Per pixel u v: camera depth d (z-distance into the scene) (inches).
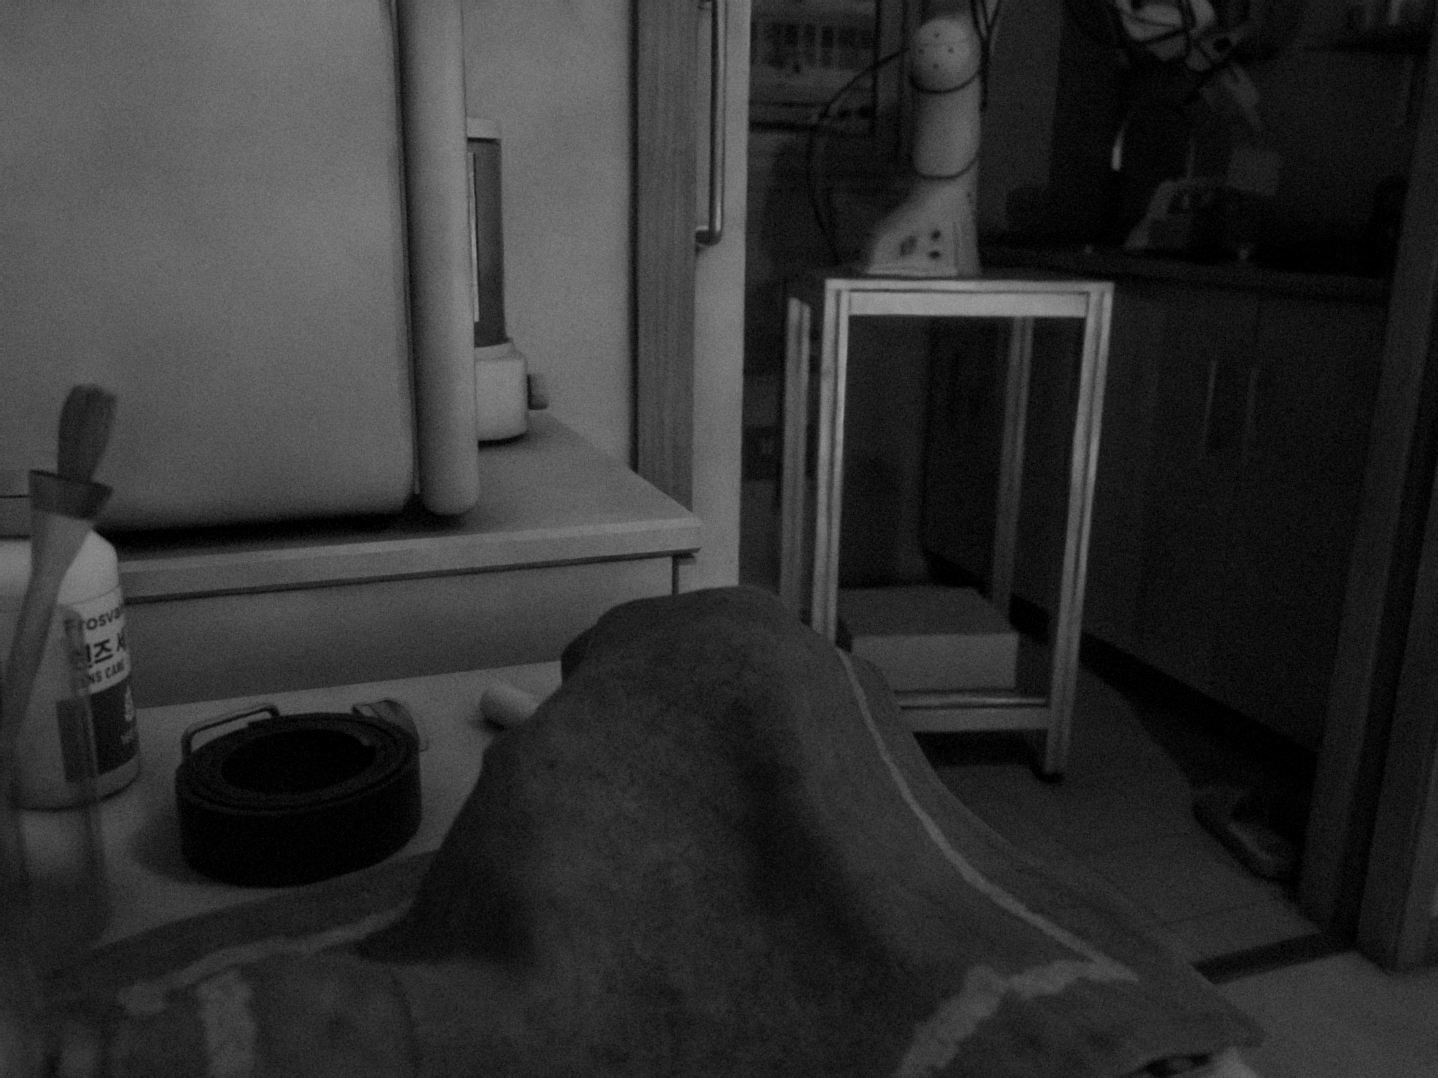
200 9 21.32
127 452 22.66
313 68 22.16
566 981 12.19
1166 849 76.76
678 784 14.82
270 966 11.51
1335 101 99.64
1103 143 123.49
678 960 13.53
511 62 38.53
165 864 17.35
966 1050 12.00
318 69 22.19
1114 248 118.66
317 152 22.52
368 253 23.26
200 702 22.77
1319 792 68.09
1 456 18.44
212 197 22.10
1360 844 66.31
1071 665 82.79
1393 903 64.13
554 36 38.78
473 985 11.98
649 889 13.90
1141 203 121.64
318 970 11.52
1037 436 107.19
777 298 115.43
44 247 21.39
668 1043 12.91
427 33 22.67
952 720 83.09
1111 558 99.22
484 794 13.97
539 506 27.49
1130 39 84.25
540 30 38.59
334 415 23.78
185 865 17.34
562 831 13.45
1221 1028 14.04
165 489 23.04
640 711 14.99
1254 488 84.54
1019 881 16.89
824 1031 12.78
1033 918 15.91
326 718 19.48
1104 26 120.29
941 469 122.42
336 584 24.46
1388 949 64.64
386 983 11.59
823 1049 12.63
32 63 20.66
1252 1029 14.51
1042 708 83.60
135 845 17.83
